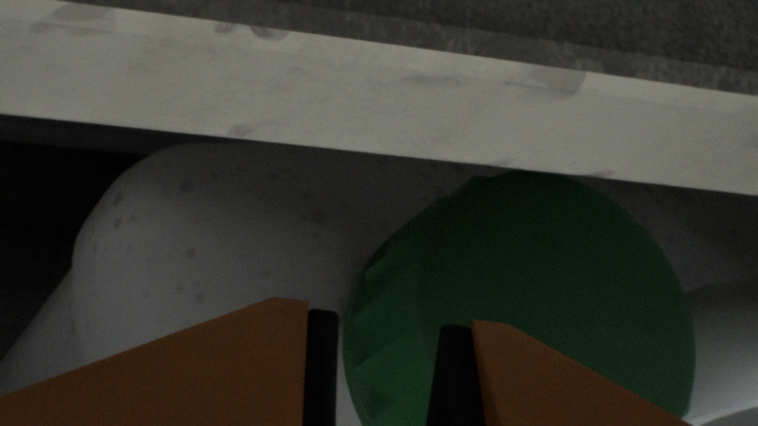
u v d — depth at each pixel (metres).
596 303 0.273
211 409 0.090
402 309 0.264
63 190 0.534
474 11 0.154
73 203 0.544
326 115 0.159
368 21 0.149
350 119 0.161
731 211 0.365
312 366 0.104
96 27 0.141
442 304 0.261
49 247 0.559
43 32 0.141
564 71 0.157
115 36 0.142
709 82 0.164
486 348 0.107
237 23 0.144
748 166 0.179
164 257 0.323
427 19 0.152
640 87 0.161
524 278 0.269
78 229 0.563
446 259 0.265
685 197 0.365
